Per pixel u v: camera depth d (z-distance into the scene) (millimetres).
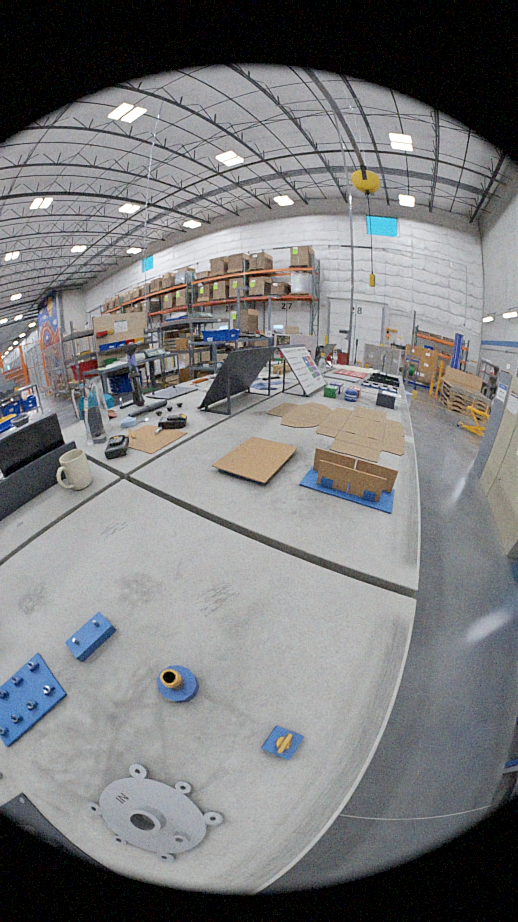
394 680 229
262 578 402
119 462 742
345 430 934
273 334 5578
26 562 386
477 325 6659
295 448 760
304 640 305
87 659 255
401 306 8435
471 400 4305
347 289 9340
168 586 384
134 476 671
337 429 940
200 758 161
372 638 293
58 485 634
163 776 131
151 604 352
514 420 1434
